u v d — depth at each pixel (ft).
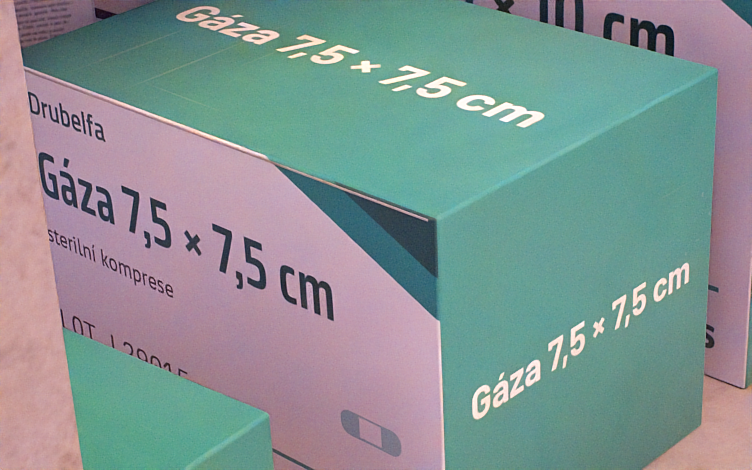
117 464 0.909
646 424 1.215
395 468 1.085
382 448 1.087
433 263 0.989
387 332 1.041
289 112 1.116
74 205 1.233
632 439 1.207
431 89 1.138
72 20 1.334
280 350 1.124
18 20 1.321
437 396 1.030
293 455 1.158
